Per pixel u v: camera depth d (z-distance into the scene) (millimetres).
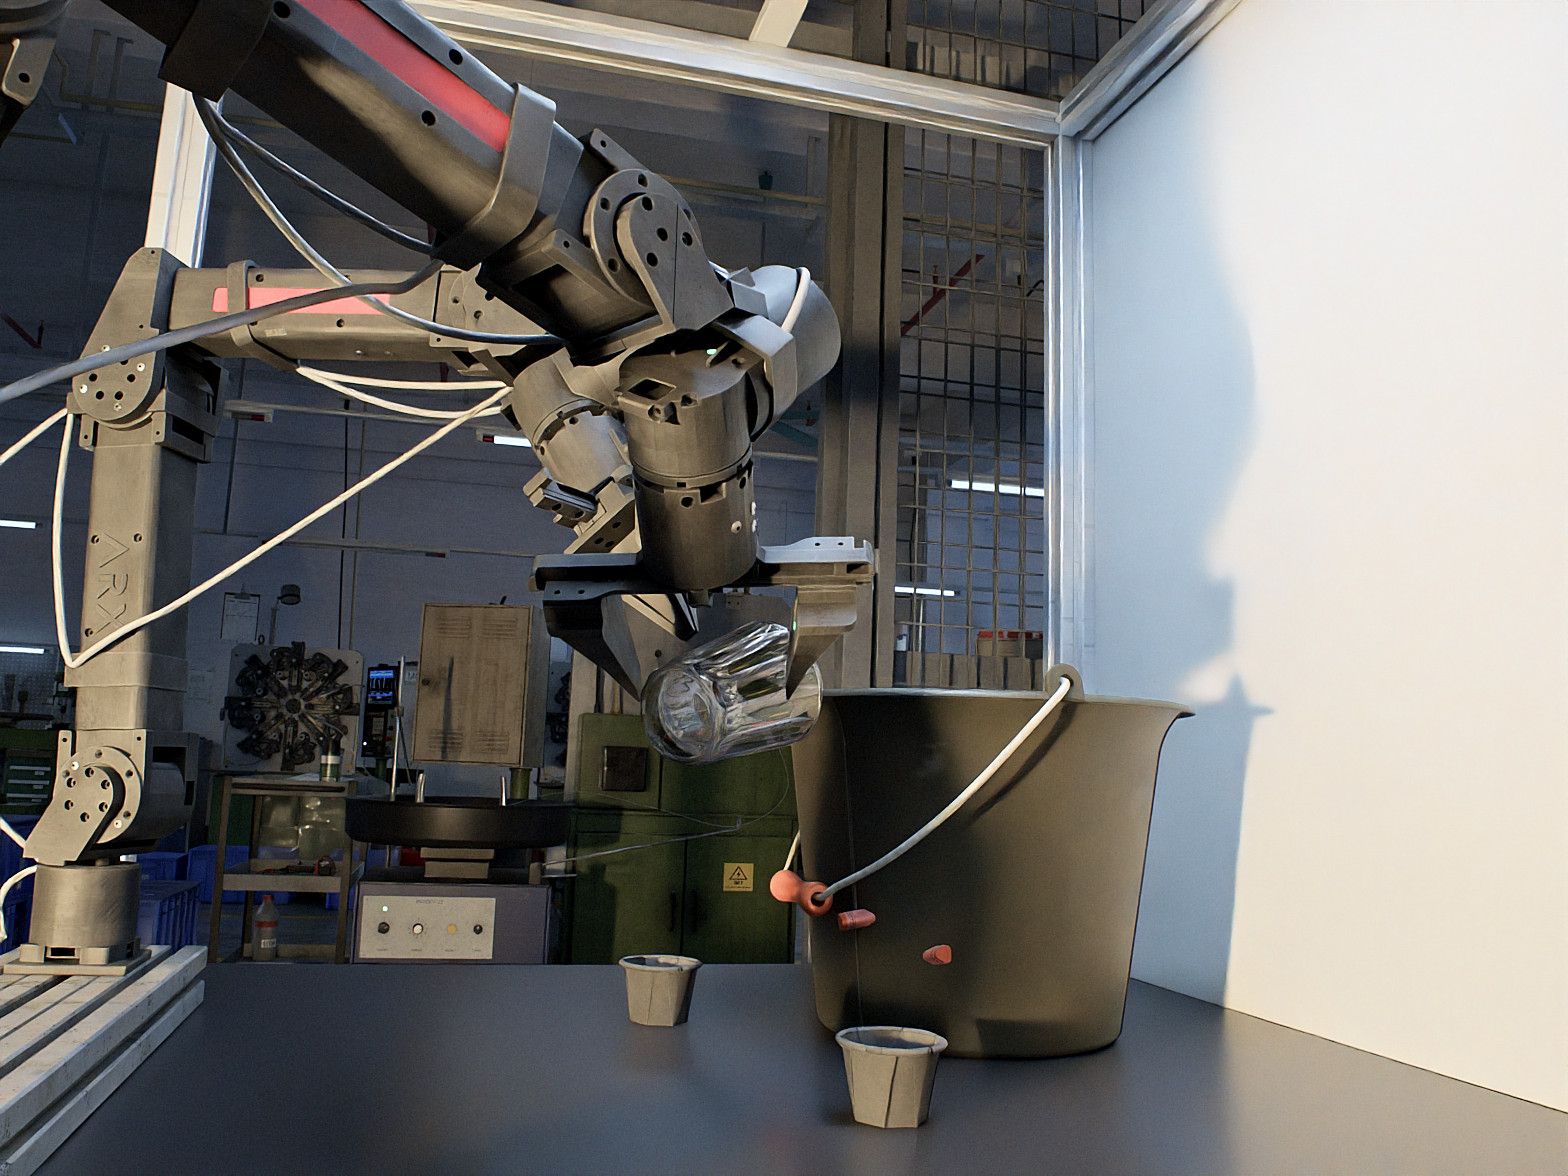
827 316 580
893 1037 671
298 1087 650
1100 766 799
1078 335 1286
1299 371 956
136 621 747
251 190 472
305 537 8029
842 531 2027
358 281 777
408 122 437
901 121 1289
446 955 3097
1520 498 741
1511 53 766
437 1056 735
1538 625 721
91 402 764
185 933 4253
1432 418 816
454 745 4542
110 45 5102
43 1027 585
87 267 4895
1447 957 768
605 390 751
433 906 3106
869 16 2147
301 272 782
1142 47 1146
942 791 786
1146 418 1172
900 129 2143
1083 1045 799
